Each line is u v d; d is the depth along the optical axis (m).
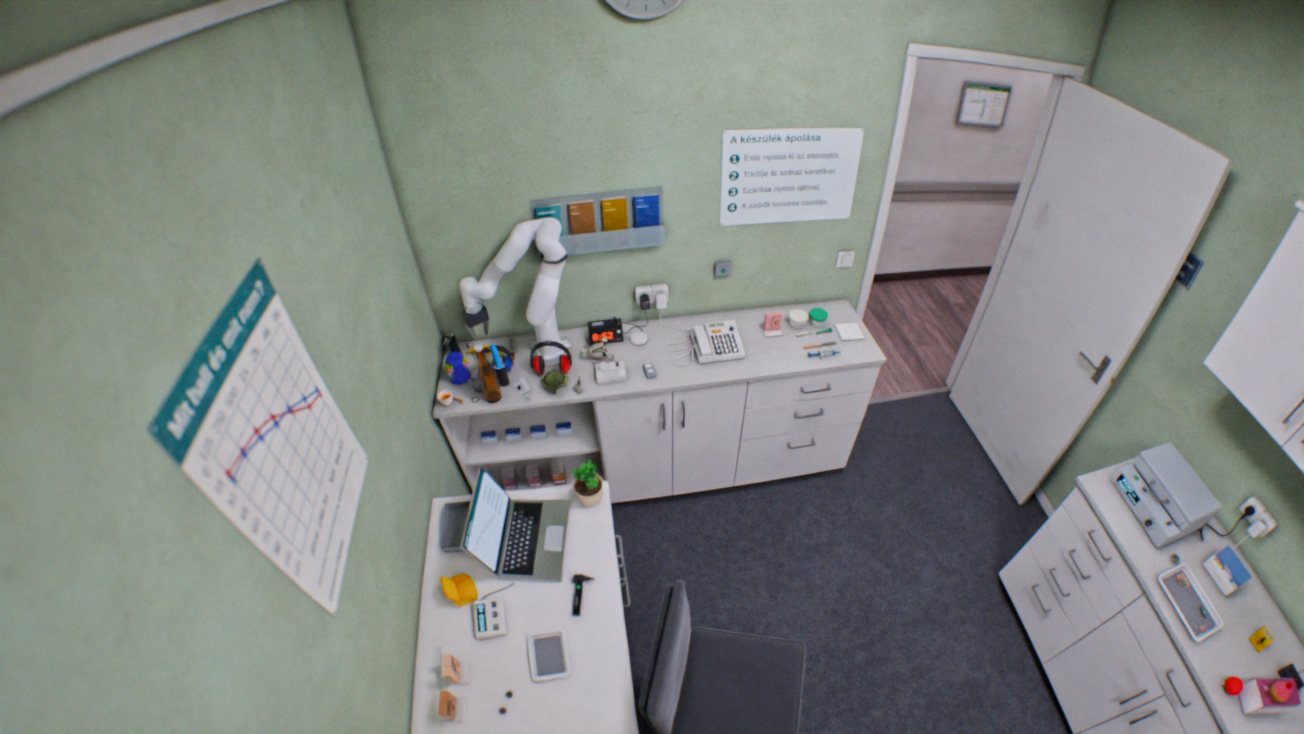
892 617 2.253
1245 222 1.276
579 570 1.789
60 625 0.432
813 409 2.438
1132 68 1.615
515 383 2.253
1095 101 1.728
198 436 0.780
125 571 0.563
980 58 1.791
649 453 2.495
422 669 1.523
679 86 1.829
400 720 1.332
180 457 0.726
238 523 0.854
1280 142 1.077
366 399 1.550
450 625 1.640
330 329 1.358
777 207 2.210
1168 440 1.730
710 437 2.473
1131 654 1.399
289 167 1.162
